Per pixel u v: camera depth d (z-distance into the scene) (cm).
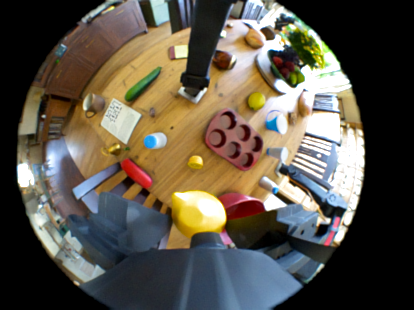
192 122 36.7
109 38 36.7
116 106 32.4
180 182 40.6
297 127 39.9
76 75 42.7
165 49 29.0
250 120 37.7
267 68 30.0
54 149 90.5
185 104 35.2
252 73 33.2
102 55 55.8
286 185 118.2
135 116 33.9
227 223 8.8
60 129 71.1
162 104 34.7
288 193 104.4
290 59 14.4
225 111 33.4
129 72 30.2
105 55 60.3
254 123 38.0
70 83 41.8
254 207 35.6
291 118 36.5
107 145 35.7
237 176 41.9
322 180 19.9
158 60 30.3
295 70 18.6
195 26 6.4
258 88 34.9
